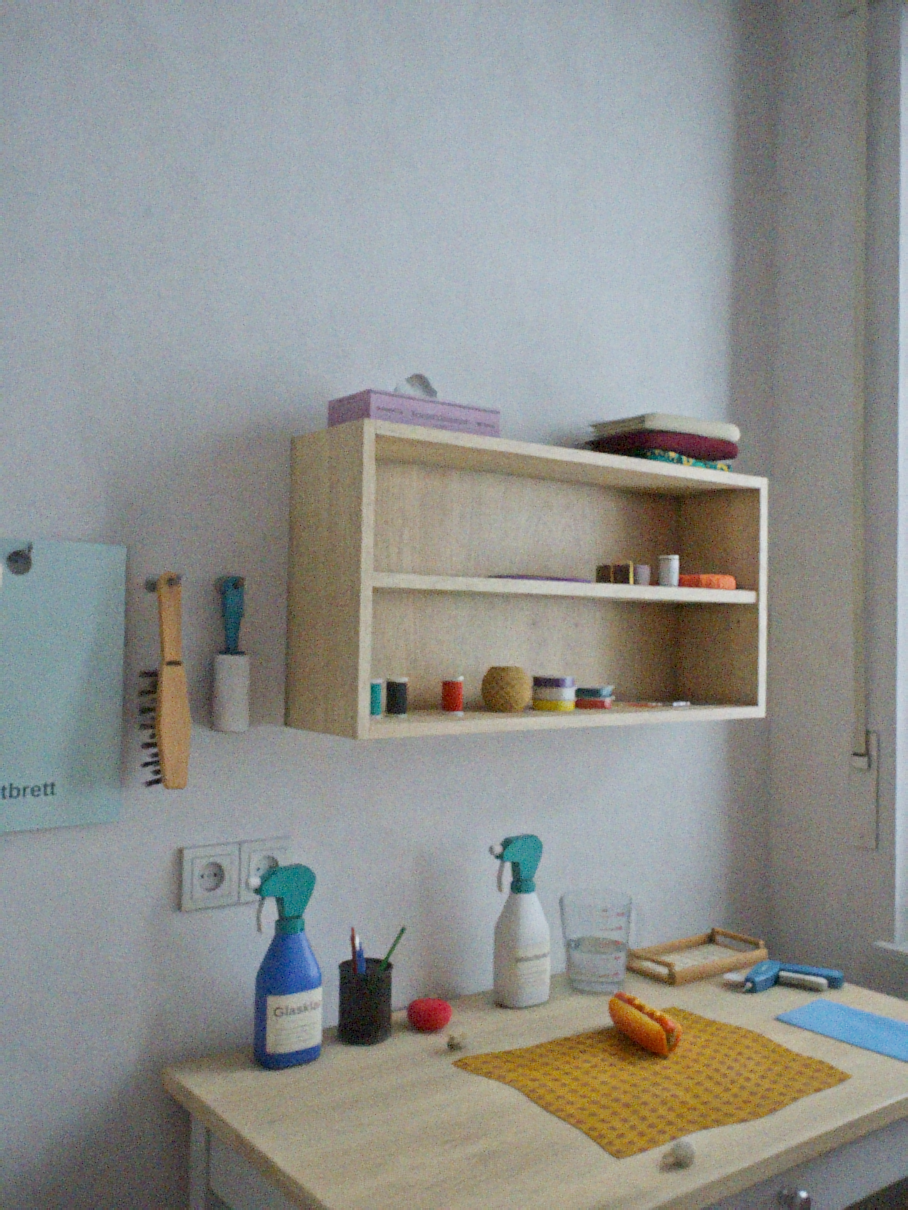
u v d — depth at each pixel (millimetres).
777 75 2296
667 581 1860
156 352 1482
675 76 2109
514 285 1861
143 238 1473
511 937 1704
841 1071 1478
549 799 1896
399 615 1702
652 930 2045
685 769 2104
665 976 1841
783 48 2286
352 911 1657
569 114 1942
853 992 1808
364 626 1439
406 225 1730
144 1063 1461
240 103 1561
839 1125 1322
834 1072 1474
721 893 2163
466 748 1789
